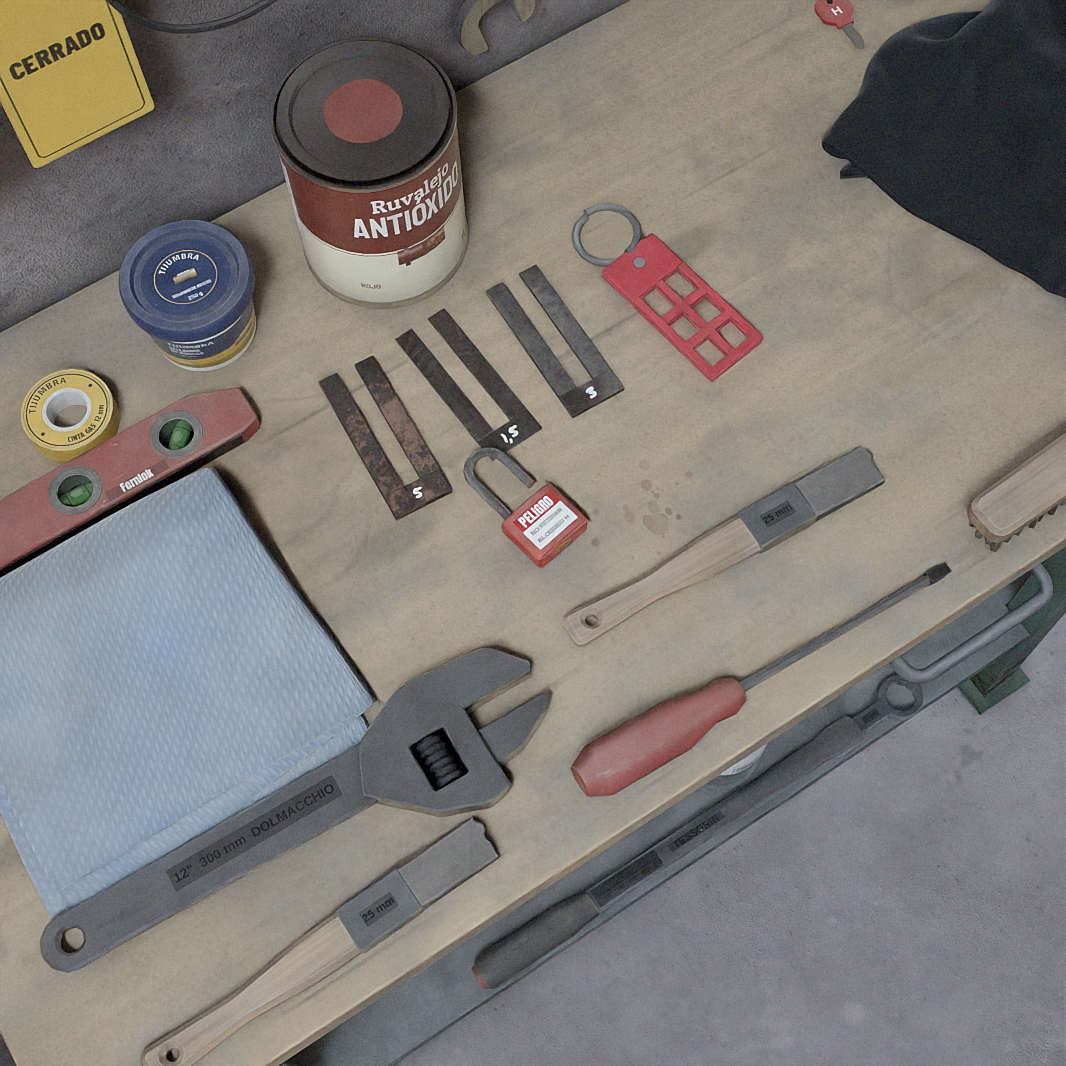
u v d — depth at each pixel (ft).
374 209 2.940
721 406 3.157
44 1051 2.684
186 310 3.039
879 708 4.871
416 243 3.084
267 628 2.935
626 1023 5.206
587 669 2.941
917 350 3.201
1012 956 5.273
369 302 3.244
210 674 2.905
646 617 2.980
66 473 3.057
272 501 3.088
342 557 3.038
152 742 2.866
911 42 3.383
